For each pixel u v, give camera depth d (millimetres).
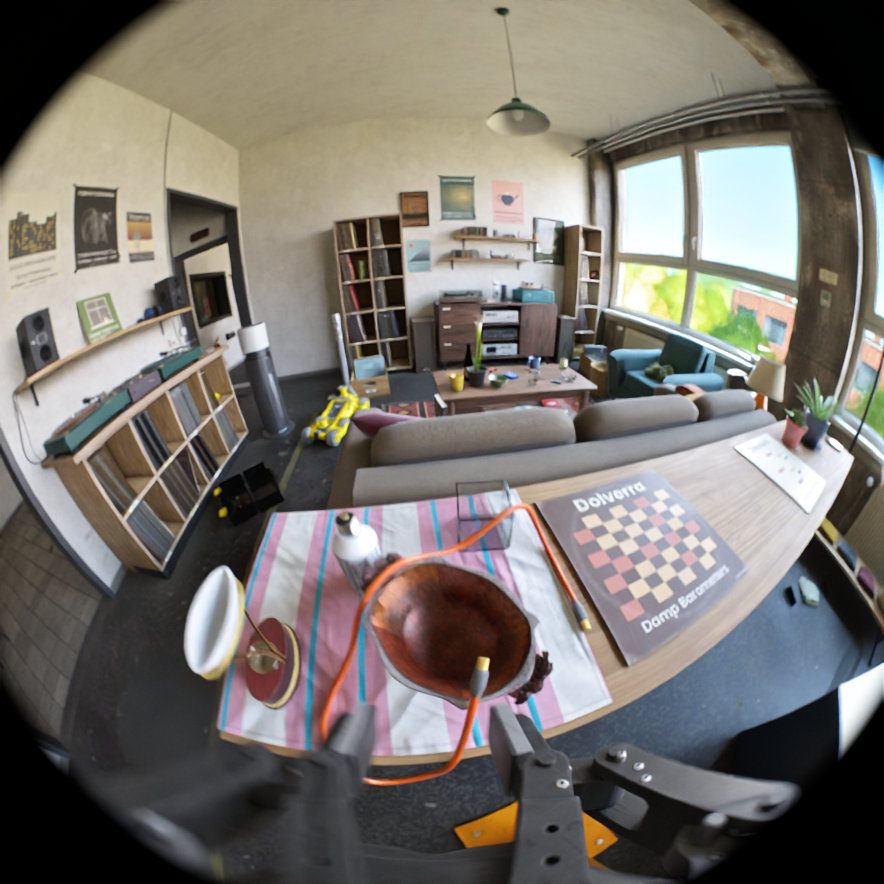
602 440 705
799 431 485
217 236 2397
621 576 340
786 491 383
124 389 841
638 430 734
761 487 425
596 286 3236
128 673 440
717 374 1874
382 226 2811
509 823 273
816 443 476
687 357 1861
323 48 702
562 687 225
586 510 463
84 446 558
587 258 2965
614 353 2182
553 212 2924
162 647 646
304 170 2256
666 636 242
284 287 2967
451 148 2387
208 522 1384
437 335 3353
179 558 1112
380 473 614
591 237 3028
